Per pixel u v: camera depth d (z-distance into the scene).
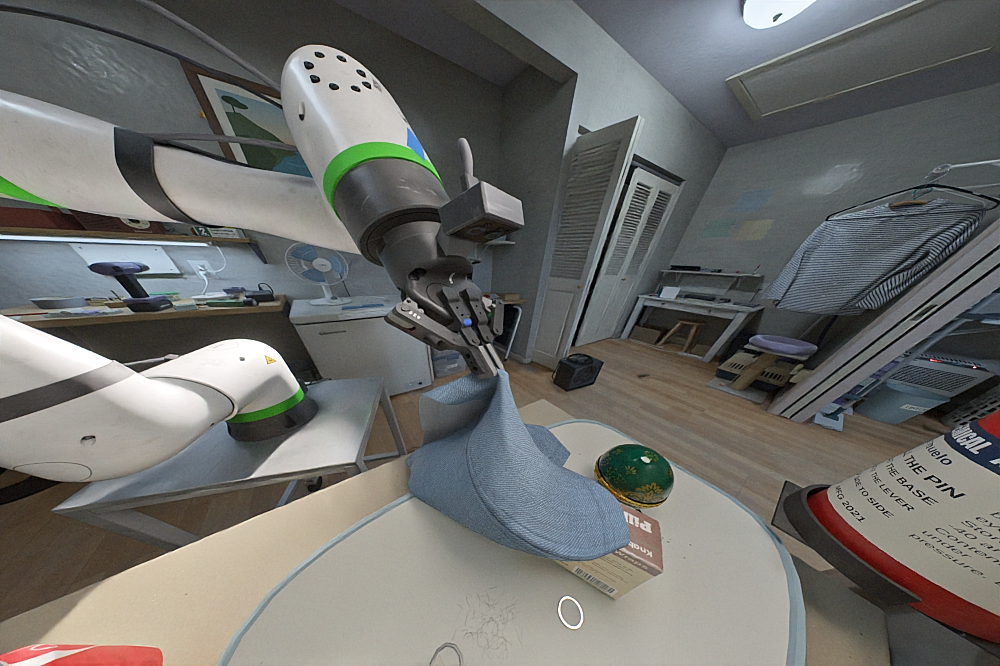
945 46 1.067
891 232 1.190
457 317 0.185
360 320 1.199
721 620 0.181
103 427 0.236
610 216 1.331
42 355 0.217
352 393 0.629
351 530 0.220
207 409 0.319
